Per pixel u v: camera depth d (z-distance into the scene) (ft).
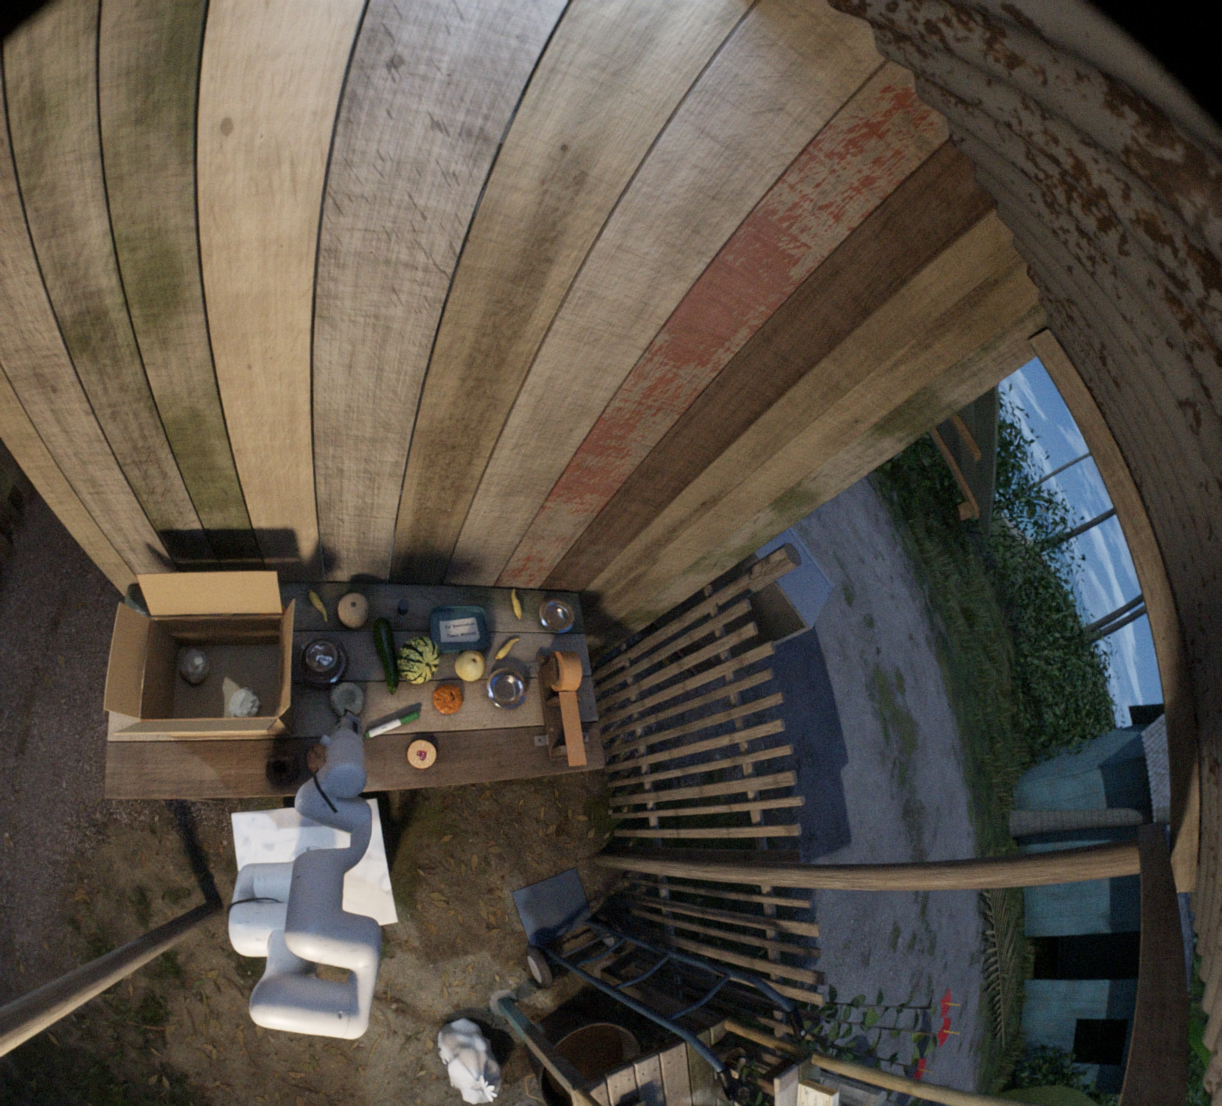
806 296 1.584
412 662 3.433
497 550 3.694
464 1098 4.091
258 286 1.187
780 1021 3.845
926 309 1.520
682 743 8.114
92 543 2.186
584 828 6.861
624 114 0.816
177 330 1.198
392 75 0.572
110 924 3.546
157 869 4.118
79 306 0.828
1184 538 0.753
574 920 6.305
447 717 3.747
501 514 3.211
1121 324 0.515
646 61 0.613
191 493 2.173
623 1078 3.308
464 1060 4.261
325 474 2.417
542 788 6.777
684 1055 3.611
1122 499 1.227
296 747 3.145
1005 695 19.262
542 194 1.120
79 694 4.133
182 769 2.687
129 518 2.138
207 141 0.547
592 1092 3.156
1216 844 0.640
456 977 5.382
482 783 6.418
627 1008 6.182
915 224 1.070
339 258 1.203
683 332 1.840
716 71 0.625
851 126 0.723
